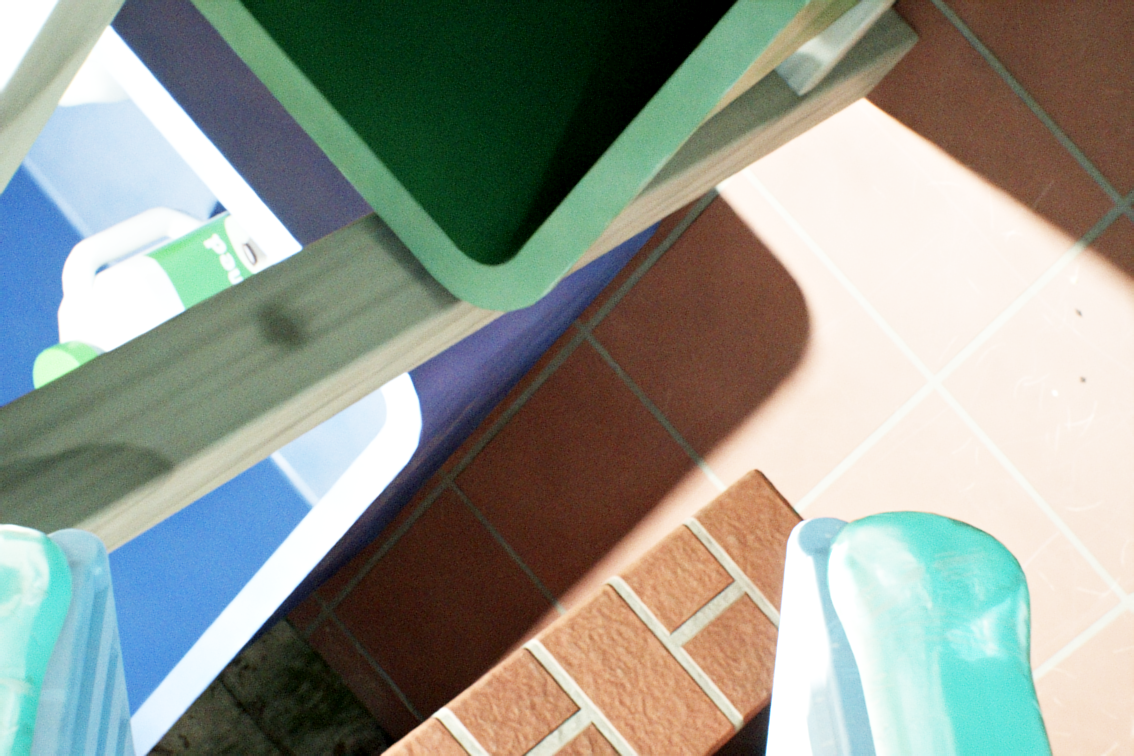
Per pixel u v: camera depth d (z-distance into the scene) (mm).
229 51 1274
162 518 928
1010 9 1277
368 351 966
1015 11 1275
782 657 155
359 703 1701
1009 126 1301
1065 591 1381
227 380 920
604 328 1486
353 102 995
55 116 1656
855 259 1379
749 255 1415
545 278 961
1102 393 1326
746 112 1186
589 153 1044
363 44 1015
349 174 995
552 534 1563
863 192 1361
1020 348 1343
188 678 1341
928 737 138
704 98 896
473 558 1604
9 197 1666
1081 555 1368
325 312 966
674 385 1474
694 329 1452
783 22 868
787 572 152
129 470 872
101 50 1215
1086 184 1289
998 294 1339
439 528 1611
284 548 1267
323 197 1248
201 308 933
